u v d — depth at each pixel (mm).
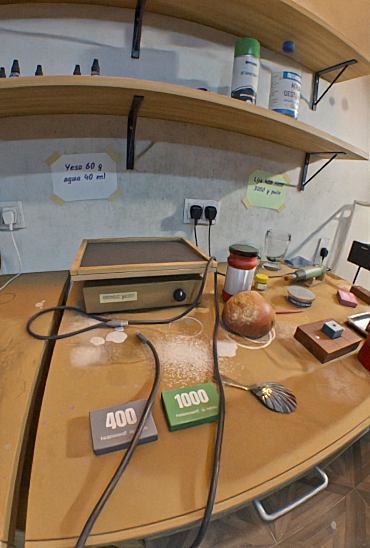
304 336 357
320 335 349
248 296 385
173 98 353
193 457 191
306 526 554
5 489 132
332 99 584
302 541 505
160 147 534
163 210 615
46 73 368
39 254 559
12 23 280
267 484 163
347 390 265
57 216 533
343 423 217
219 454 181
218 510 143
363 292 545
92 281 398
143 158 535
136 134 502
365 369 301
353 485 667
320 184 732
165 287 423
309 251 864
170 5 329
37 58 343
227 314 387
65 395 243
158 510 142
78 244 584
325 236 857
